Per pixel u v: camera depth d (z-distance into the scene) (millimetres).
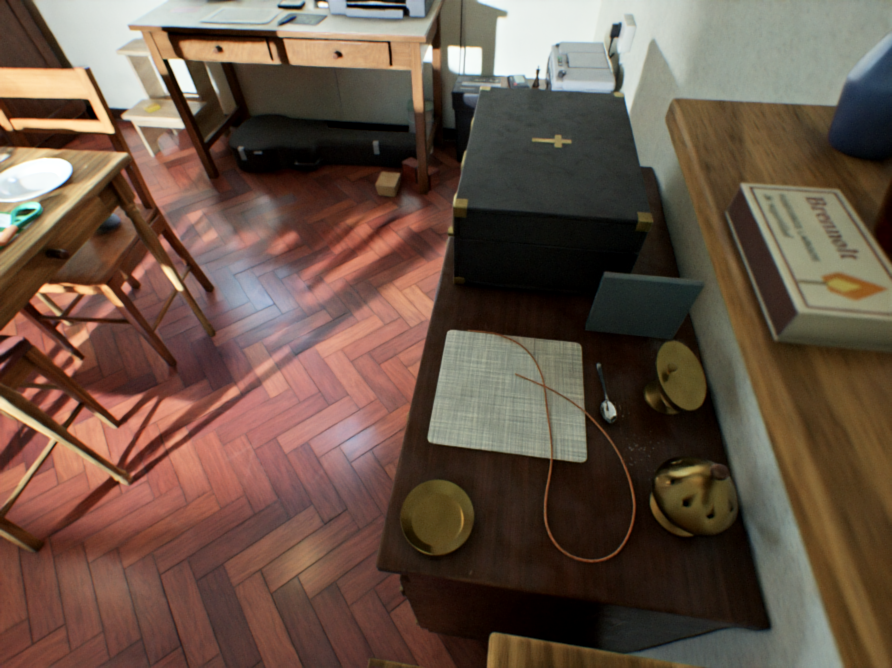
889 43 303
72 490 1421
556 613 670
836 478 189
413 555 545
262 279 2009
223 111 2819
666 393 610
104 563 1287
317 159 2518
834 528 178
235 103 2680
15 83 1326
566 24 2213
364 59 1907
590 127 850
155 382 1672
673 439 636
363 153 2502
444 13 2250
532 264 766
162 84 2740
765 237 254
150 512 1375
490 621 825
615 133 834
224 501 1394
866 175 330
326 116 2749
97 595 1237
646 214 680
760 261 257
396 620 1192
